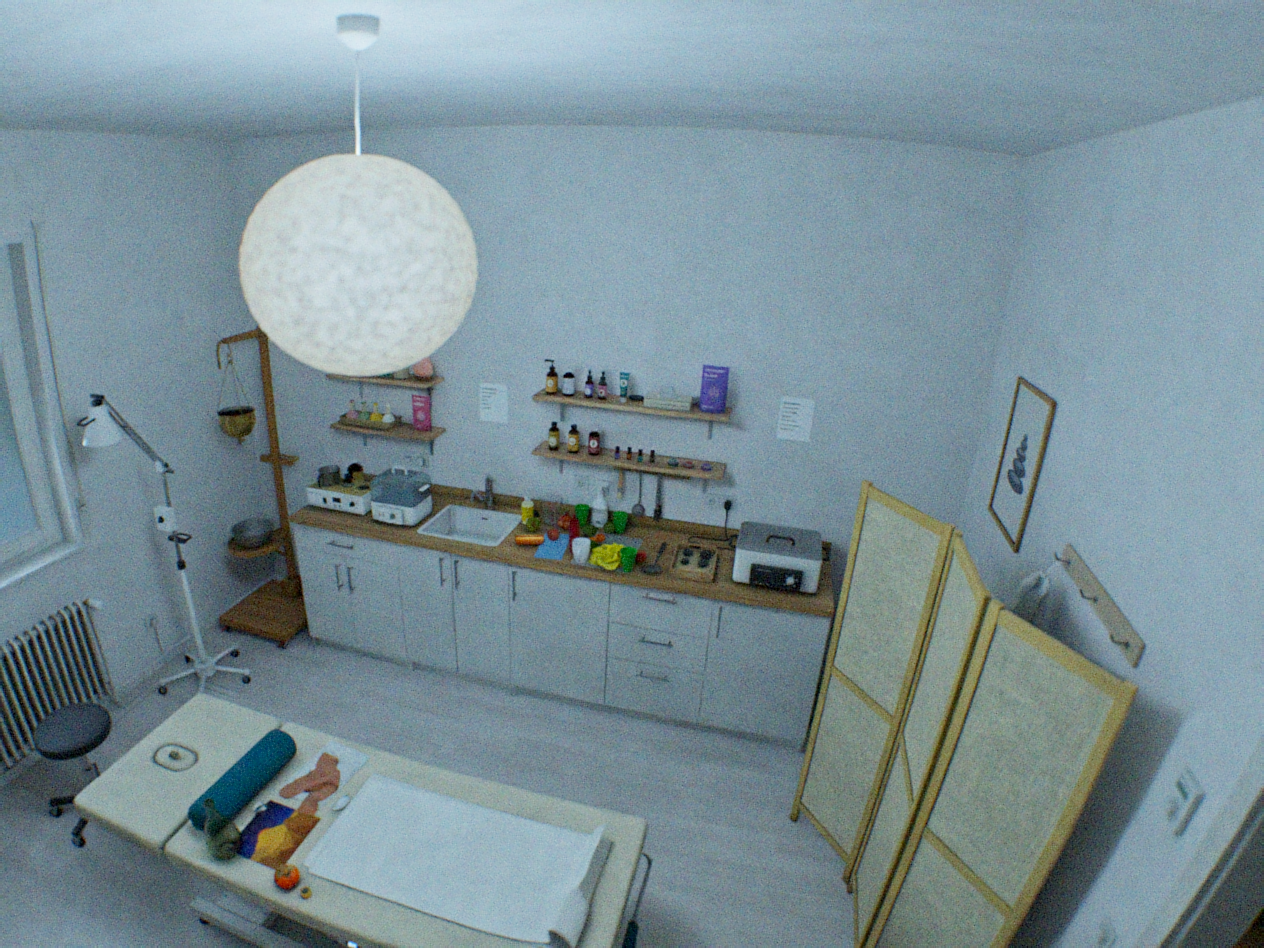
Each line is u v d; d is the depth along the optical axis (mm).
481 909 1883
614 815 2266
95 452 3156
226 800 2051
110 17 1152
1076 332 2171
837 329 3231
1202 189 1402
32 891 2221
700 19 1335
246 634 4096
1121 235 1855
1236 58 987
